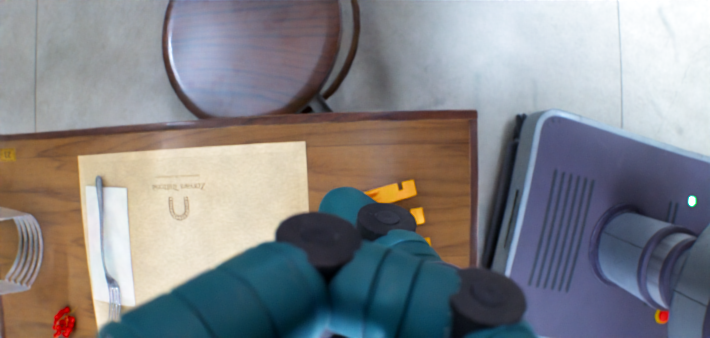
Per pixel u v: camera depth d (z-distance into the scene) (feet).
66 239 1.901
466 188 1.738
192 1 2.760
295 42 2.726
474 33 4.083
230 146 1.800
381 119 1.749
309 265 0.397
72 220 1.891
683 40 3.890
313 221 0.461
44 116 4.502
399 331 0.389
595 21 3.968
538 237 3.227
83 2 4.386
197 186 1.822
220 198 1.817
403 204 1.760
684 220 3.113
